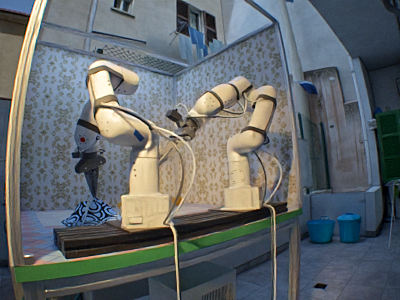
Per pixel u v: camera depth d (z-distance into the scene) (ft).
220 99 2.695
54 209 3.881
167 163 5.726
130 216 1.783
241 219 2.553
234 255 7.405
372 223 9.154
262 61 4.221
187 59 18.522
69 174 4.182
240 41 4.616
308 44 16.642
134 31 16.213
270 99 2.780
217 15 23.335
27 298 1.104
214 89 2.758
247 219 2.585
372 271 5.728
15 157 1.224
